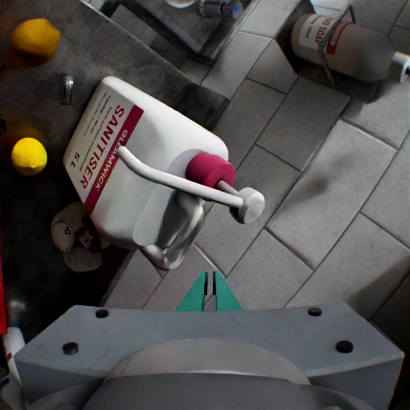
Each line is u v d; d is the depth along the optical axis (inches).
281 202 15.30
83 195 13.69
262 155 16.62
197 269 17.81
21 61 10.53
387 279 11.13
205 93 19.31
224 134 18.70
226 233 17.06
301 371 2.56
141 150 11.23
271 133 16.52
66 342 3.21
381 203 12.01
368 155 12.78
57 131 15.62
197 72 21.75
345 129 13.76
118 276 21.68
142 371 2.11
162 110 11.28
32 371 2.65
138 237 12.44
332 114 14.35
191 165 11.65
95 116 14.53
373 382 2.60
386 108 12.48
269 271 14.89
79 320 3.94
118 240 12.24
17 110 13.14
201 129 12.35
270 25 18.18
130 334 3.63
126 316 4.24
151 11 16.61
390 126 12.25
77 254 19.33
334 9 15.15
